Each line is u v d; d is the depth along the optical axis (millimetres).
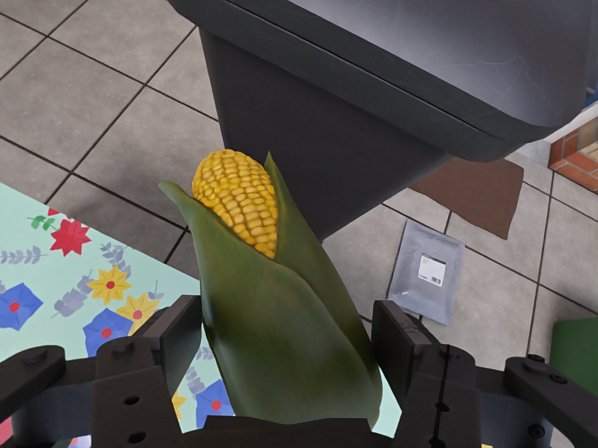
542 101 260
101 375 67
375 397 103
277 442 53
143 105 1209
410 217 1268
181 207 137
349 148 450
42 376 68
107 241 344
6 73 1153
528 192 1417
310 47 291
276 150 548
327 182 571
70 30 1256
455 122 295
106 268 335
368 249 1189
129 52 1272
